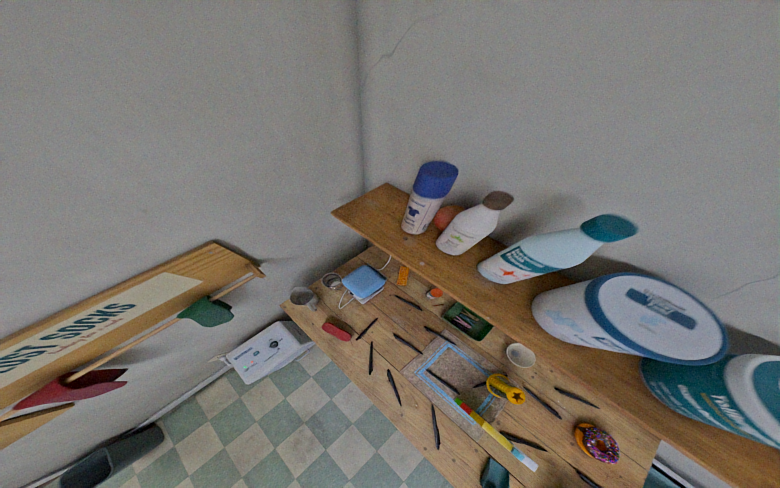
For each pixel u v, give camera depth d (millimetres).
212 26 225
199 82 253
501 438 463
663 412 294
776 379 230
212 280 545
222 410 1304
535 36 205
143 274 407
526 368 698
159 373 824
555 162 276
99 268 354
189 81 247
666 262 280
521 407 640
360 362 709
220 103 281
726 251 233
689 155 199
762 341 277
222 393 1353
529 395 657
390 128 418
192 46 227
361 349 731
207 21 220
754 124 166
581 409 637
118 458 1008
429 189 314
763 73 150
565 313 302
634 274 280
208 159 326
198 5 209
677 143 198
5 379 392
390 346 736
